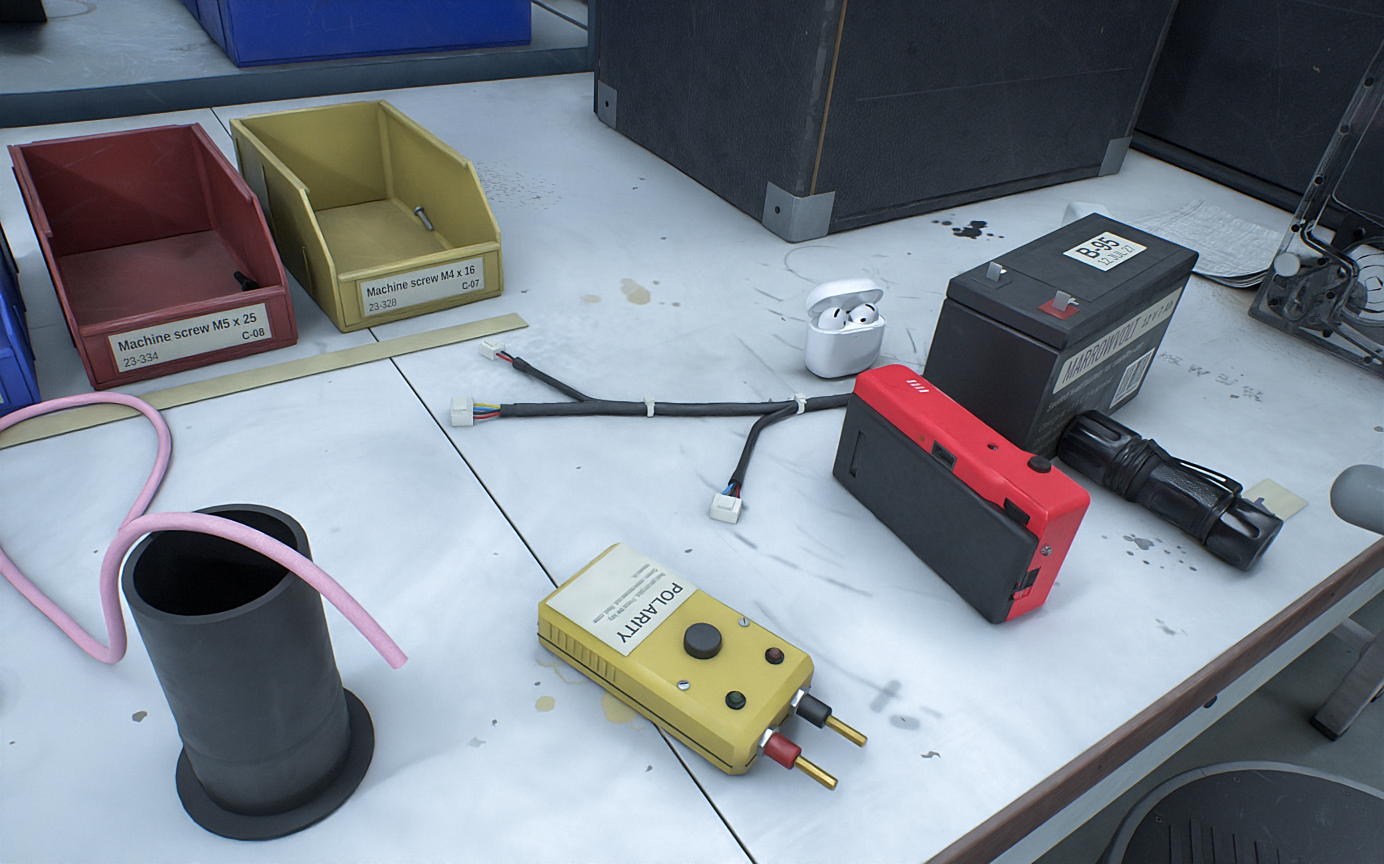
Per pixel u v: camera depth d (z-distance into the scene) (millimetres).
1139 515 467
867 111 662
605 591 359
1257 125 865
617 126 853
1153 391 567
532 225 679
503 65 968
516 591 388
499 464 454
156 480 417
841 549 427
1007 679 374
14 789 299
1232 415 553
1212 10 869
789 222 685
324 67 873
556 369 528
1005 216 774
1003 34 697
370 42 900
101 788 302
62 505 405
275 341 514
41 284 552
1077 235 504
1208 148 909
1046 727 357
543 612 352
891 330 600
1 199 638
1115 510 469
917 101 685
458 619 373
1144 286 462
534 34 1029
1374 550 461
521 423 483
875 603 401
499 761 324
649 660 334
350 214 654
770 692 328
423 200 638
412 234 637
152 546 265
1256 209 847
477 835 302
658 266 645
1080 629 400
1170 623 408
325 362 510
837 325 523
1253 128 869
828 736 344
